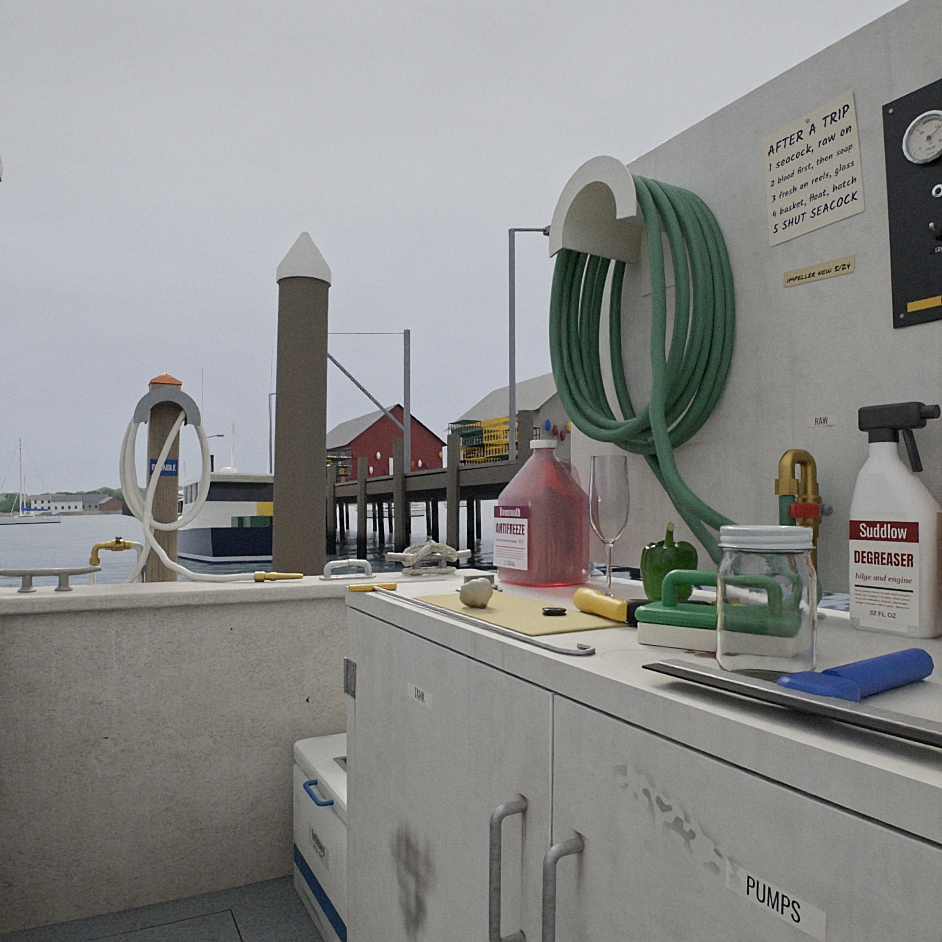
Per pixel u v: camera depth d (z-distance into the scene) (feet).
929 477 2.653
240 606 5.915
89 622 5.360
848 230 2.968
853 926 1.298
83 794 5.287
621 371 4.191
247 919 5.332
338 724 6.286
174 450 7.086
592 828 2.011
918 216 2.685
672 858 1.730
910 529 2.496
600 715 1.998
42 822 5.141
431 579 6.682
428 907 2.956
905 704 1.675
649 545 3.400
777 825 1.465
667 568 3.266
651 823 1.801
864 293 2.903
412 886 3.105
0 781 5.021
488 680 2.558
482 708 2.591
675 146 3.896
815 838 1.384
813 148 3.115
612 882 1.925
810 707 1.509
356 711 3.786
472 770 2.646
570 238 3.919
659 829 1.774
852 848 1.312
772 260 3.318
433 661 2.963
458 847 2.729
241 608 5.918
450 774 2.803
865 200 2.897
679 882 1.705
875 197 2.858
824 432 3.063
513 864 2.376
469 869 2.647
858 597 2.660
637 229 4.094
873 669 1.734
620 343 4.227
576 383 4.076
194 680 5.717
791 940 1.417
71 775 5.253
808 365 3.140
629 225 4.056
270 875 5.946
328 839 4.987
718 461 3.594
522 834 2.333
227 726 5.828
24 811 5.087
